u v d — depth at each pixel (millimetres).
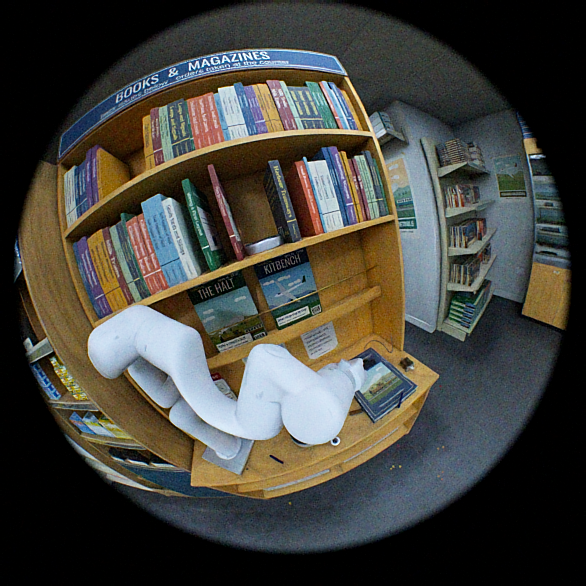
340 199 427
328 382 167
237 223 538
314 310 665
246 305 556
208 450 381
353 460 594
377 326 783
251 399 163
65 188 160
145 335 176
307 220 446
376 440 506
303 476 427
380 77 544
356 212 450
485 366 715
